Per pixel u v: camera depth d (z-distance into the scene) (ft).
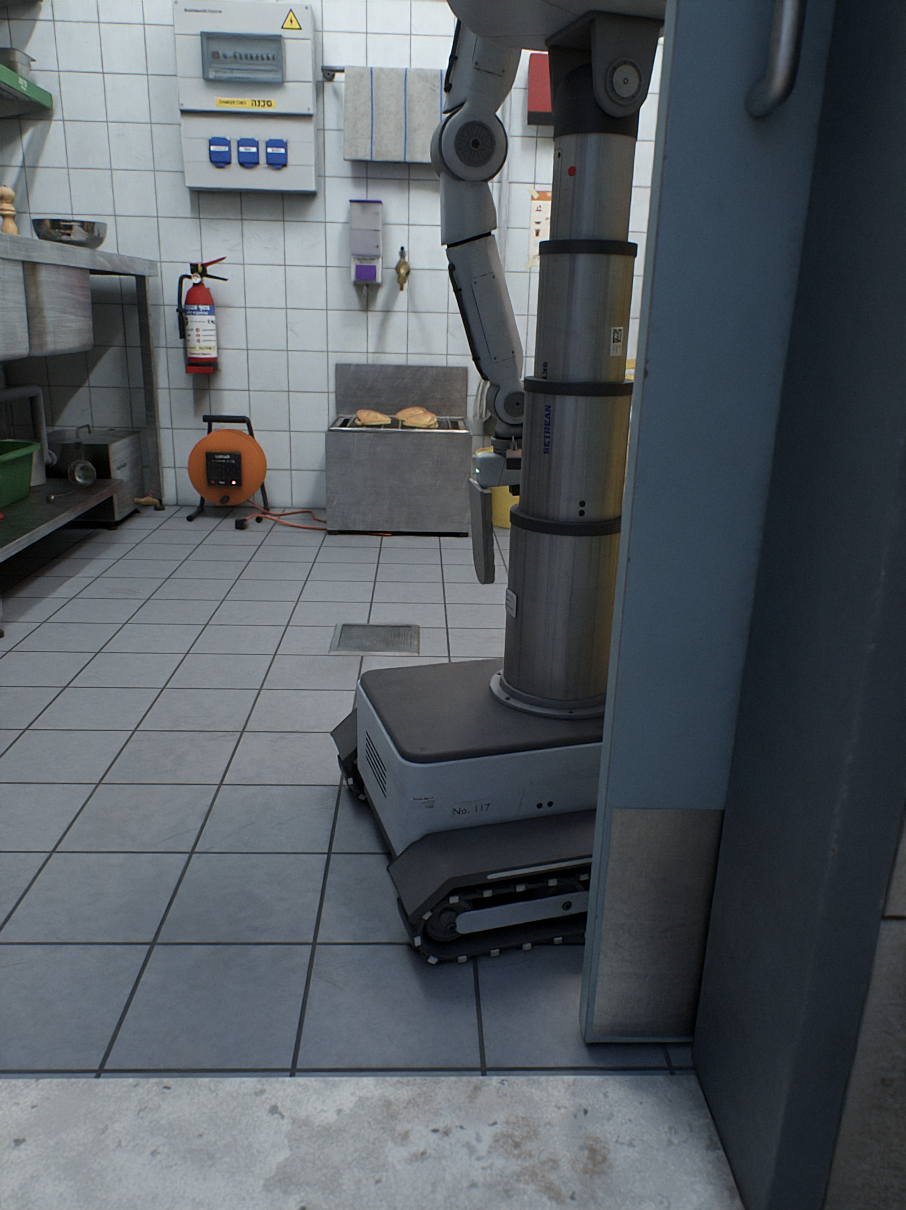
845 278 2.130
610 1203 2.678
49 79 10.199
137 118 10.350
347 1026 3.319
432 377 11.317
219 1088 3.034
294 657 6.788
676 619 2.732
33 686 6.155
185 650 6.866
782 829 2.446
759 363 2.503
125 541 9.933
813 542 2.281
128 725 5.627
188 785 4.947
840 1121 2.465
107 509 10.268
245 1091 3.025
